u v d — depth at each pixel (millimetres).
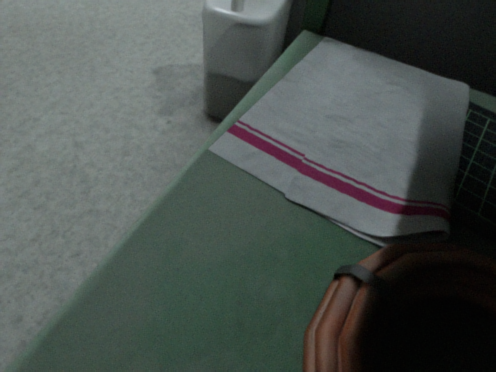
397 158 350
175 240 271
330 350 191
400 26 546
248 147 344
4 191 485
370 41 588
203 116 630
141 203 496
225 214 292
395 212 302
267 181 318
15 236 443
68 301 233
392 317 221
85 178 514
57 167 523
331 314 206
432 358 232
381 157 349
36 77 658
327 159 342
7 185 493
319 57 468
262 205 302
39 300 395
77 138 565
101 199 493
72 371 207
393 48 577
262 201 304
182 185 307
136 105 633
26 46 721
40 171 514
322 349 192
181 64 732
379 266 234
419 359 231
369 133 371
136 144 569
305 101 401
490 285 232
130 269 252
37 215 466
